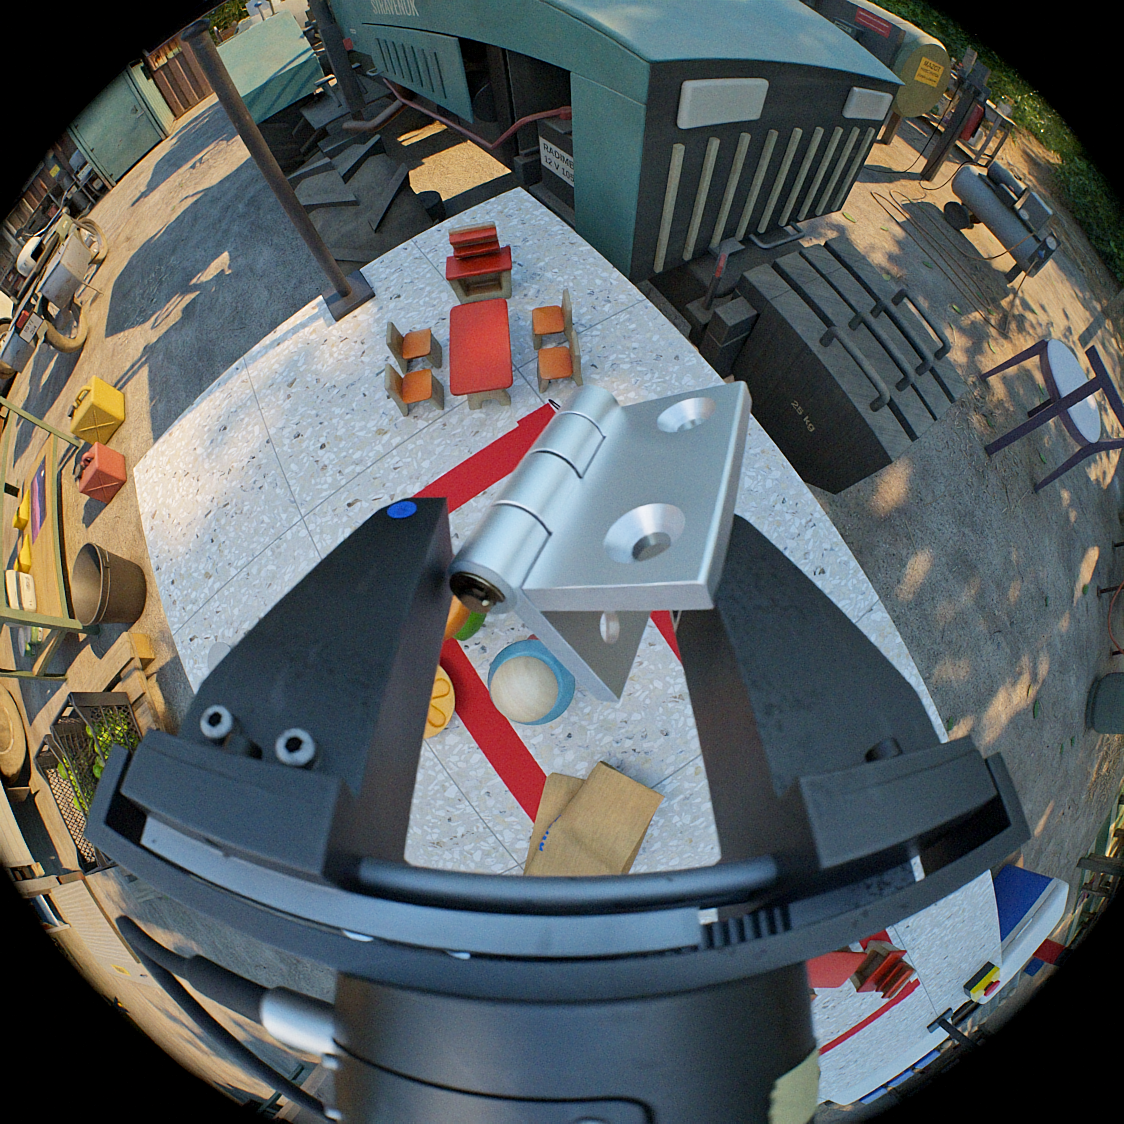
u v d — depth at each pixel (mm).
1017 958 297
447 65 525
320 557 456
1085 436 817
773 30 281
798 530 448
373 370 495
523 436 473
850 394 588
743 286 645
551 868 376
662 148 413
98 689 1068
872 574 1226
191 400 1420
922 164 1692
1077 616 1142
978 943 302
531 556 108
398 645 71
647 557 149
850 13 652
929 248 1499
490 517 110
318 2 453
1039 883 454
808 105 384
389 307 513
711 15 270
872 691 66
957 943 314
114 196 2248
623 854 351
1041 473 1270
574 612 117
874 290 624
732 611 81
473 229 420
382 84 1118
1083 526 1217
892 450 574
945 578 1213
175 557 462
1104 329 1492
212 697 58
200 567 459
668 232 567
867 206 1542
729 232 649
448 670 432
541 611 108
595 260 516
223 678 61
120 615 1135
